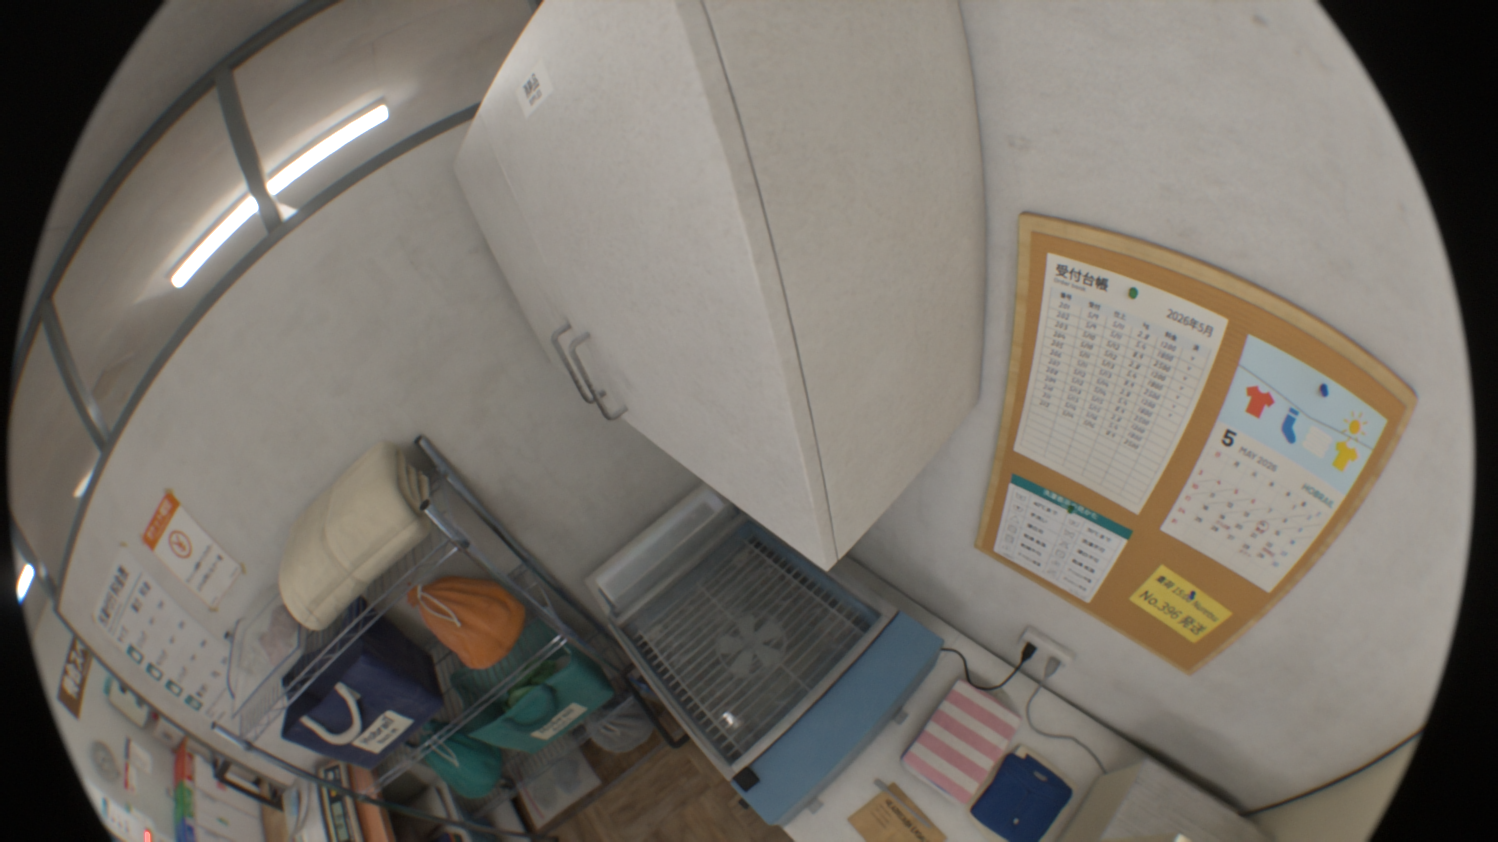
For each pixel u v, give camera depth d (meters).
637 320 0.396
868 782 0.747
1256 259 0.163
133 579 0.303
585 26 0.167
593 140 0.248
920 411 0.420
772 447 0.344
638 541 1.412
